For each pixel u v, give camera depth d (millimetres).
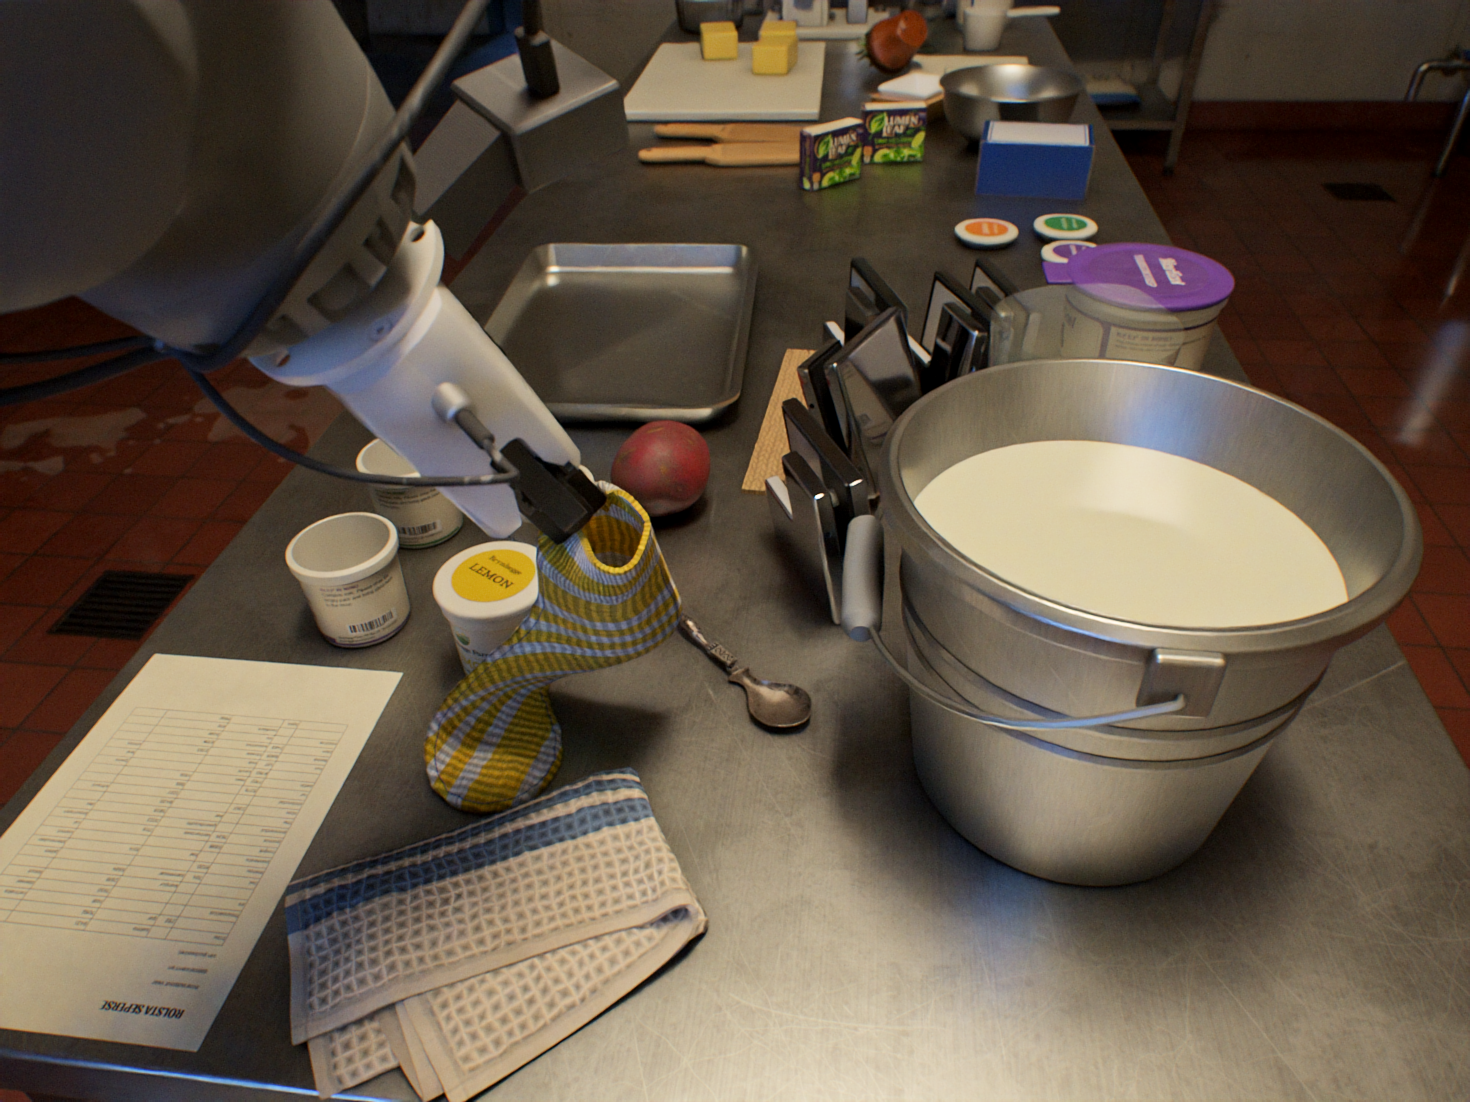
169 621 683
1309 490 483
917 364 830
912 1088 430
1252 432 505
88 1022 464
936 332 795
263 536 757
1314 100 4240
